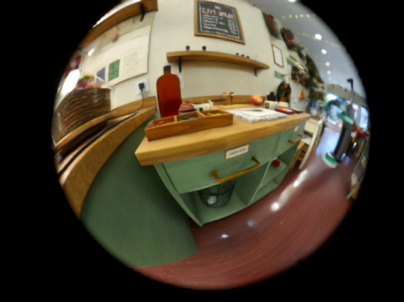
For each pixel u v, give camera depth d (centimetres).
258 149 29.0
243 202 62.0
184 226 38.3
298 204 45.7
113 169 11.0
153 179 30.6
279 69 73.0
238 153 25.7
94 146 6.1
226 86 63.9
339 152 45.8
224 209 58.3
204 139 17.3
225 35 44.6
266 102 43.8
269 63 66.4
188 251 18.2
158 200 26.8
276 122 24.2
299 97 100.5
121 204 8.6
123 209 8.3
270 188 68.7
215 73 57.6
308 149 75.6
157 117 56.2
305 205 39.6
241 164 28.7
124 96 41.5
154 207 21.3
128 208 9.9
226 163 25.9
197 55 40.6
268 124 22.8
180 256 10.7
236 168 28.6
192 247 25.3
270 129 22.9
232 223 51.6
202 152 18.0
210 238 39.6
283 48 62.5
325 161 72.1
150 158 14.7
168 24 28.9
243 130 19.9
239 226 47.7
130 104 44.0
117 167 12.5
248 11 31.3
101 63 18.7
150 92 48.4
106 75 26.6
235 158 26.4
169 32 33.4
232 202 63.7
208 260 19.0
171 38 36.6
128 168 16.8
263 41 54.0
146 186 23.0
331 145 100.3
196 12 27.0
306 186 59.4
